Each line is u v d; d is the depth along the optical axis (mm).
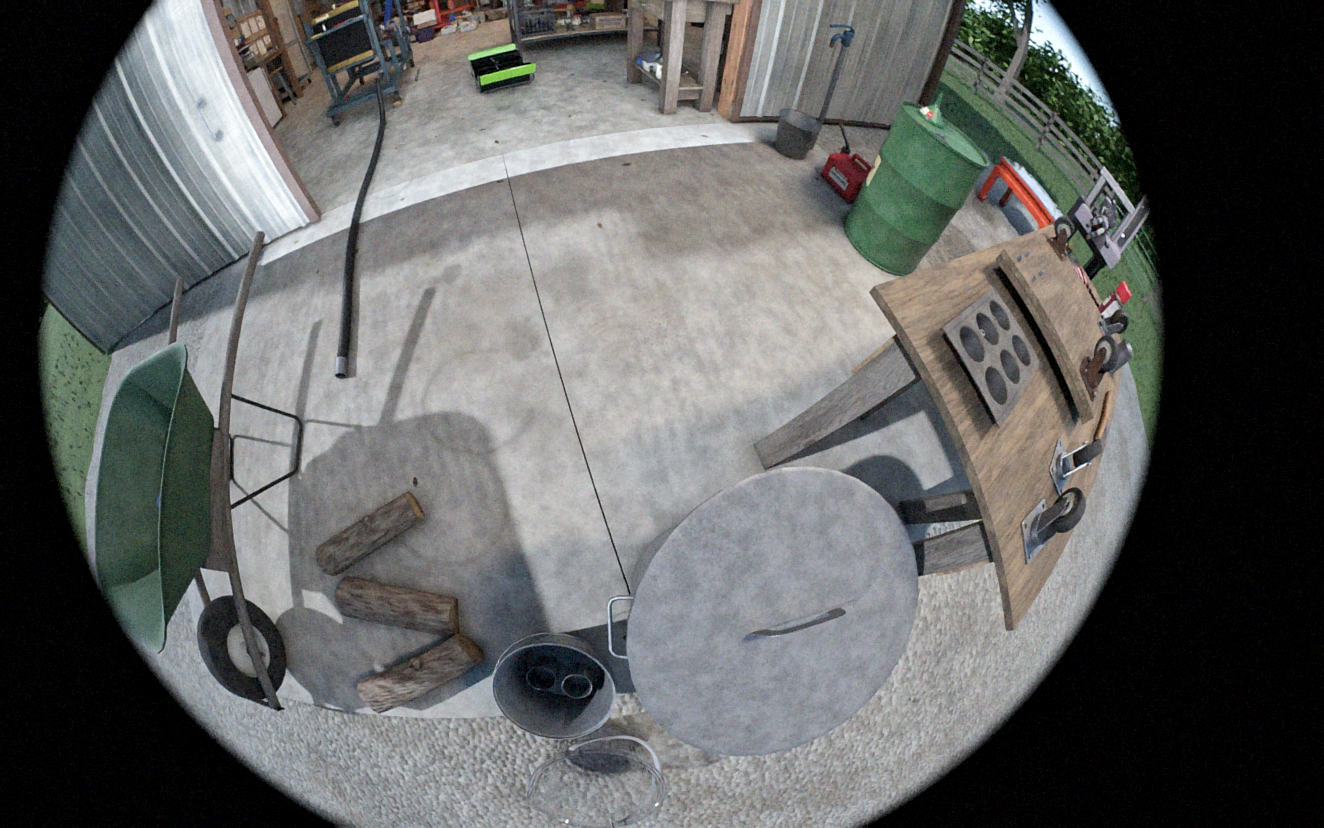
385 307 1393
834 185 1770
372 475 1046
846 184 1681
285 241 1677
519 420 1154
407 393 1200
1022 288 430
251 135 1118
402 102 2555
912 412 1113
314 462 1053
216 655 360
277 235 1657
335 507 978
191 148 940
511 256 1510
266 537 882
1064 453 285
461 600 860
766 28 1549
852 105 2113
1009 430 346
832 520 439
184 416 534
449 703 671
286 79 3519
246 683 391
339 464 1057
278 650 619
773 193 1735
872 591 372
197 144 951
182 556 374
